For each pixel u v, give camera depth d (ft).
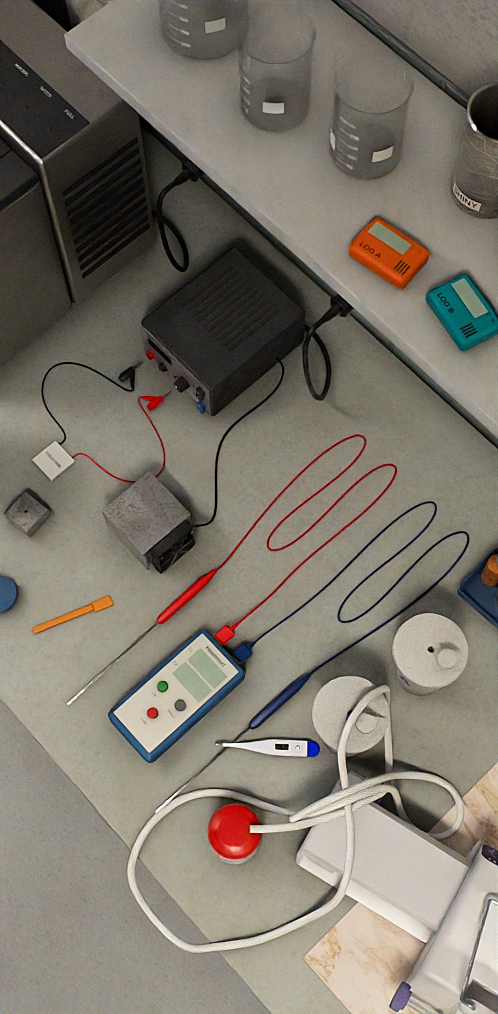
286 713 4.969
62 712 4.981
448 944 4.301
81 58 4.119
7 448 5.422
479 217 3.801
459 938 4.300
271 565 5.205
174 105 3.987
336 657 5.053
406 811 4.820
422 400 5.487
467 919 4.309
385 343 5.620
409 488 5.329
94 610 5.134
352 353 5.579
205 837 4.792
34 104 4.808
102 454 5.406
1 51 4.908
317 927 4.663
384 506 5.299
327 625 5.105
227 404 5.449
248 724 4.954
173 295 5.383
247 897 4.707
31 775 7.829
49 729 4.956
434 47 3.932
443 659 4.610
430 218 3.814
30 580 5.193
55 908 7.527
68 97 4.824
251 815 4.630
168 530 5.058
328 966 4.608
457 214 3.818
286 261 5.765
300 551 5.227
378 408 5.475
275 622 5.112
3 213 4.762
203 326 5.318
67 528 5.278
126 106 4.839
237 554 5.225
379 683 5.011
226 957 4.627
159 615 5.097
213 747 4.922
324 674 5.027
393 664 5.040
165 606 5.143
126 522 5.074
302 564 5.201
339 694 4.640
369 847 4.533
